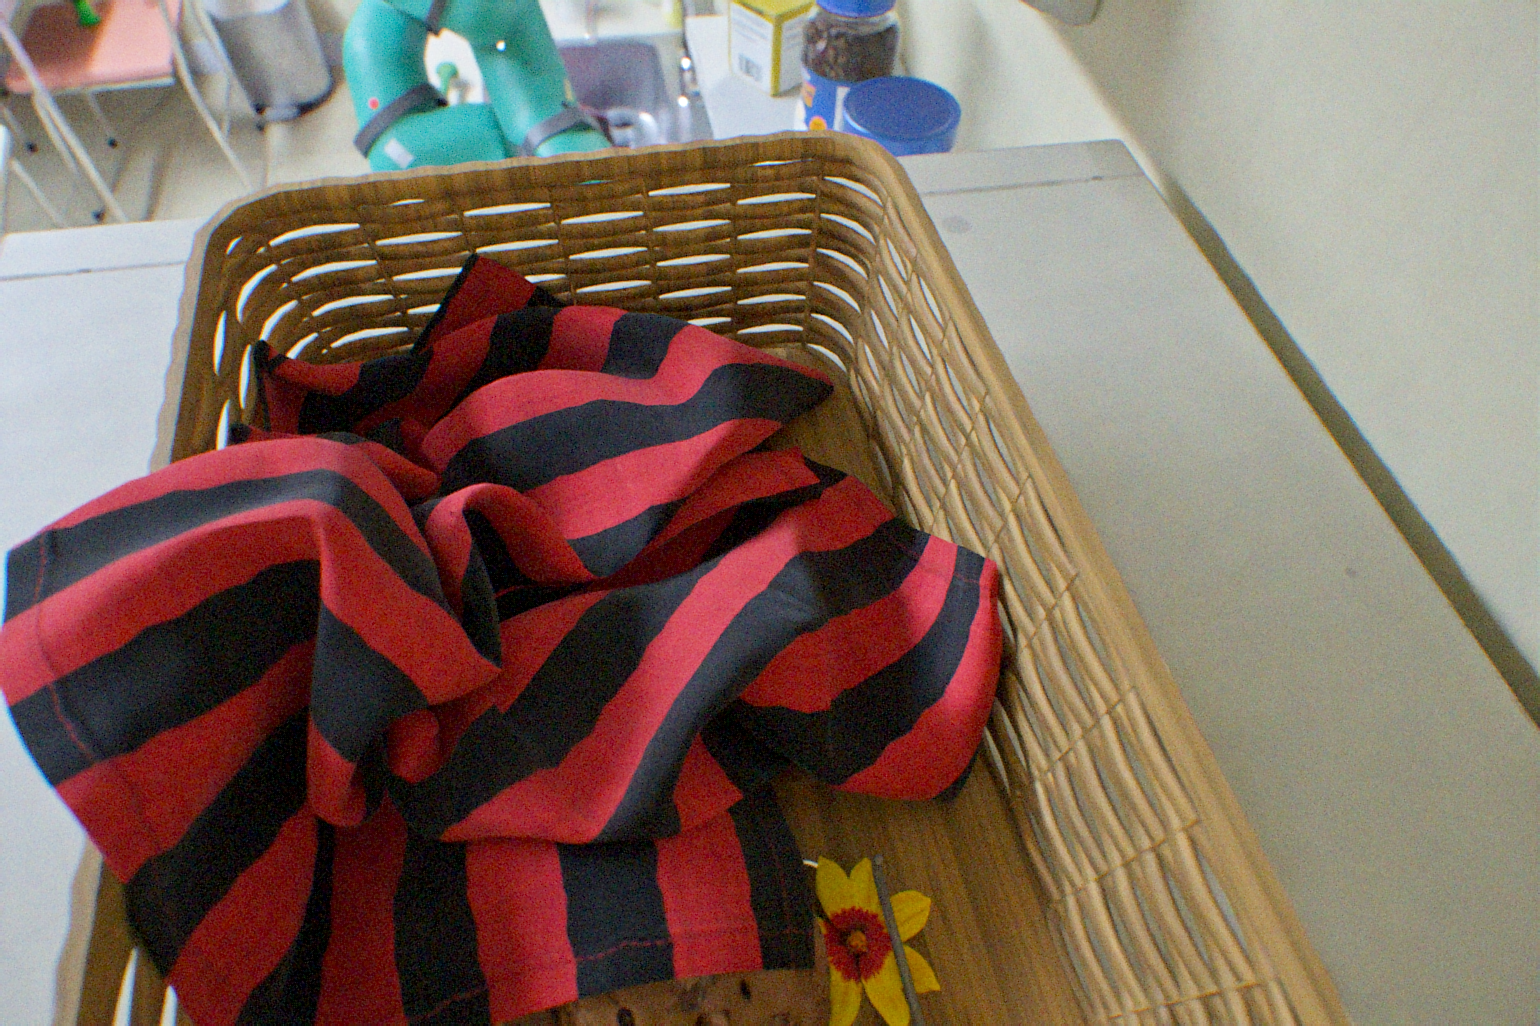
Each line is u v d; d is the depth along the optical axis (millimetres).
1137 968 281
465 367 359
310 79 3256
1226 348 435
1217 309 451
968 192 500
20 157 3122
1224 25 486
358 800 242
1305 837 305
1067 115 653
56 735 204
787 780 292
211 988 215
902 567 335
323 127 3267
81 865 193
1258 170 476
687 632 280
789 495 332
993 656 285
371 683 228
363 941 248
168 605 220
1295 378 470
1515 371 355
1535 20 330
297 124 3273
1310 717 329
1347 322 432
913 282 333
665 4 1918
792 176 361
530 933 231
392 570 244
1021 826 292
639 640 282
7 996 268
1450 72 365
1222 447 400
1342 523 379
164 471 248
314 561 238
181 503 242
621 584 321
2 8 2287
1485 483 374
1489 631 381
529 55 966
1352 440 439
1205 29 500
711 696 251
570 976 226
